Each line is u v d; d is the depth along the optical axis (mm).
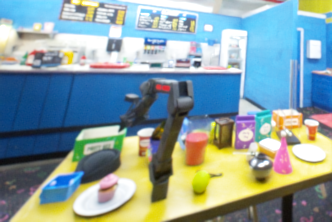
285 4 4136
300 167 987
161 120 2619
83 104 2306
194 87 2874
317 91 4912
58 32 4431
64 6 4532
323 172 955
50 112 2182
